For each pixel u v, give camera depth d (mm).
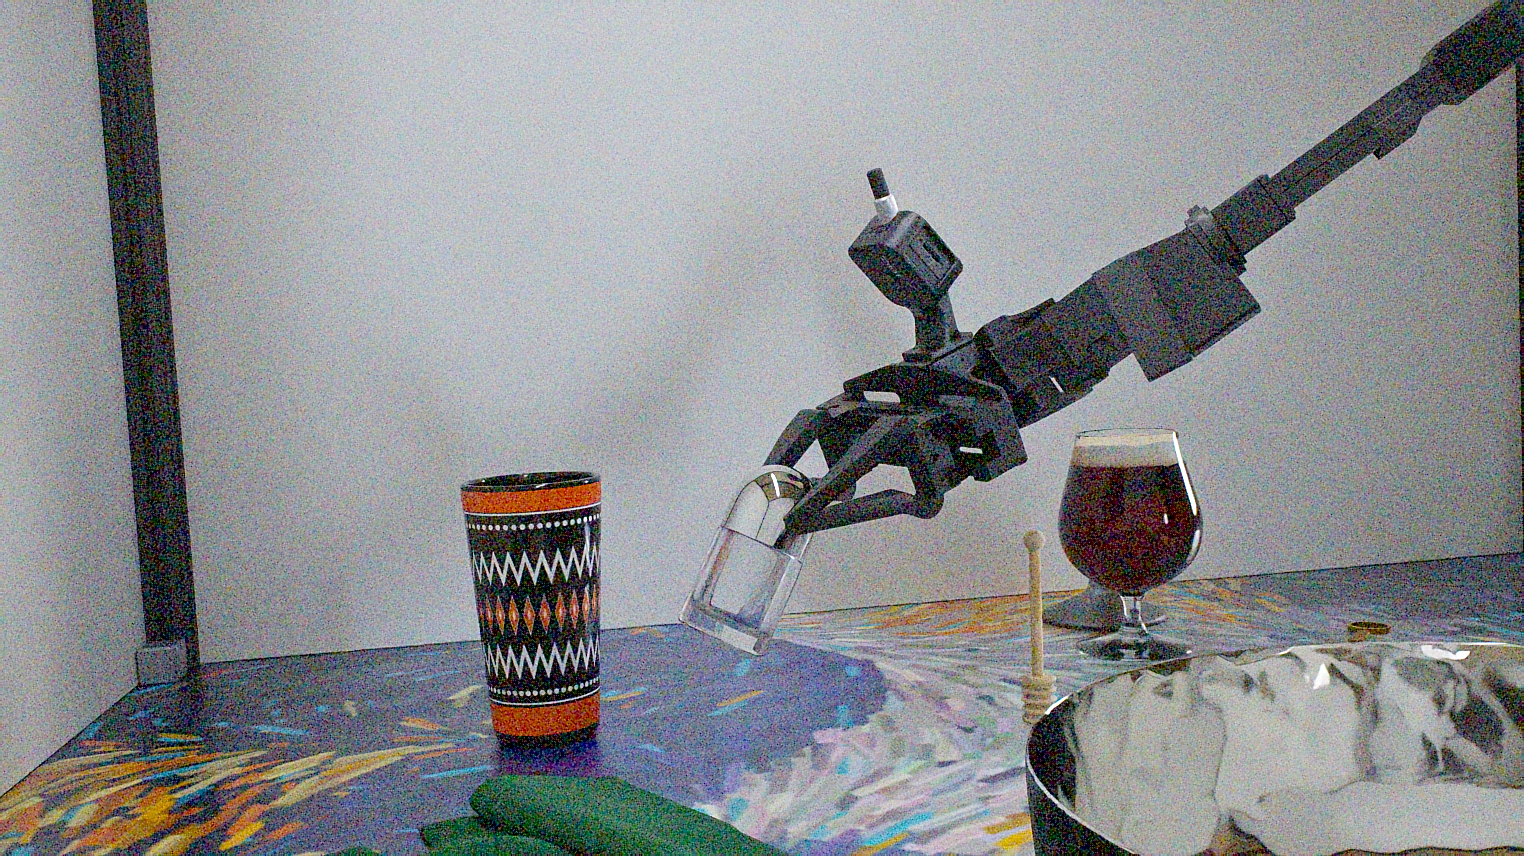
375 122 1042
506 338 1067
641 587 1094
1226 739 477
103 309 962
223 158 1027
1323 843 474
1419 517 1194
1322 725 482
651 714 836
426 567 1067
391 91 1043
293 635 1055
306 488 1050
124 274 993
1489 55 671
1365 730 481
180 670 995
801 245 1098
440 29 1046
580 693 782
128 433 1001
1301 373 1170
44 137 868
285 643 1055
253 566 1048
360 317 1049
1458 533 1201
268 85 1029
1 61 806
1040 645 775
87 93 957
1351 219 1168
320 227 1041
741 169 1087
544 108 1061
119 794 734
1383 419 1184
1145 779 460
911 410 711
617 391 1082
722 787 693
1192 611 1045
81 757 809
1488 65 674
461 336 1061
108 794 735
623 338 1080
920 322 742
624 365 1082
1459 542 1202
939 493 682
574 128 1065
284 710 893
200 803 712
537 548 761
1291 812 477
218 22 1021
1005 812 636
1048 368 730
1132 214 1138
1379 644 480
